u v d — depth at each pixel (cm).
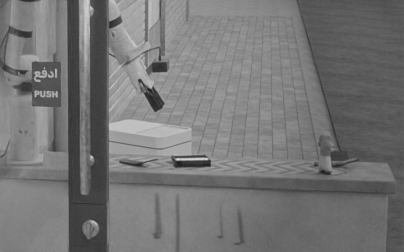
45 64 268.5
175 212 341.3
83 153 261.5
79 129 267.4
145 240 344.6
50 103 269.8
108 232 272.9
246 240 338.2
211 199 338.3
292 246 335.6
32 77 269.7
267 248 337.2
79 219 271.0
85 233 270.7
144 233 344.3
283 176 331.6
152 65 340.7
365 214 329.6
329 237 332.9
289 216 334.3
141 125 510.5
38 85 269.7
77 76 265.4
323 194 331.2
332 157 694.0
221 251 340.3
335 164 342.2
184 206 340.4
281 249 336.4
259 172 336.5
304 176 331.3
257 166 344.1
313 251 334.5
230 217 338.0
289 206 333.8
